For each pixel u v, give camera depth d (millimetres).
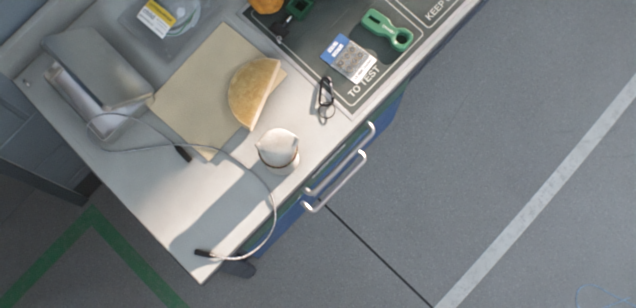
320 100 1242
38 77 1270
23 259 2086
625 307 2031
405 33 1263
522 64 2210
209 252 1188
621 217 2094
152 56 1276
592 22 2242
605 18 2245
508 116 2171
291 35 1281
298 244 2090
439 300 2047
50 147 1670
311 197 1681
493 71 2205
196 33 1284
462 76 2202
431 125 2168
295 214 1682
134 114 1218
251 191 1217
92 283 2069
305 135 1238
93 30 1246
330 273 2070
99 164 1231
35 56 1277
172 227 1204
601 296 2040
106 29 1289
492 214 2103
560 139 2153
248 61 1266
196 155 1233
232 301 2054
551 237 2084
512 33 2234
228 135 1236
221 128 1239
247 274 1933
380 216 2106
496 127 2164
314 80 1260
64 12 1249
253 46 1273
